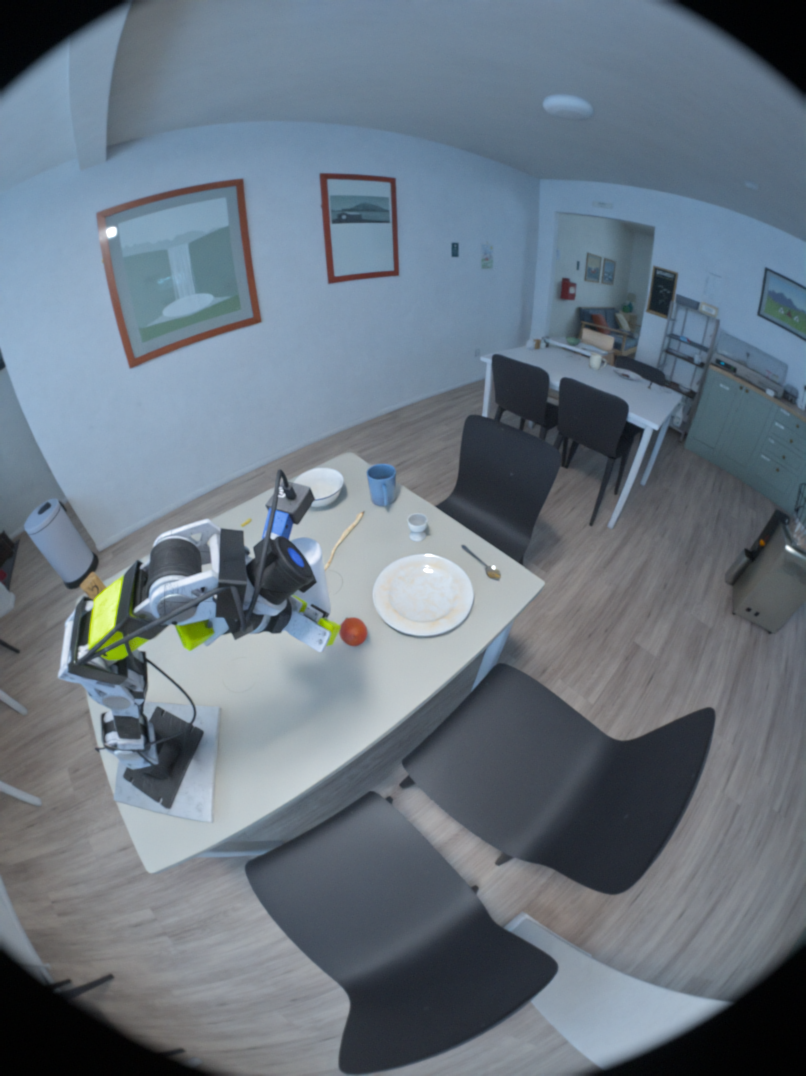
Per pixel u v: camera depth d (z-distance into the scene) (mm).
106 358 1454
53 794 742
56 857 500
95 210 900
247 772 490
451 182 2156
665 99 429
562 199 2621
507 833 603
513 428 1211
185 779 451
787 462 1842
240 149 1187
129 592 261
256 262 1752
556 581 1707
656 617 1480
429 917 453
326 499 965
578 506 2136
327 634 402
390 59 619
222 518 1001
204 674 631
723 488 2268
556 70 541
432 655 673
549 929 555
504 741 787
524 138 1520
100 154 626
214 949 455
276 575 322
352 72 719
